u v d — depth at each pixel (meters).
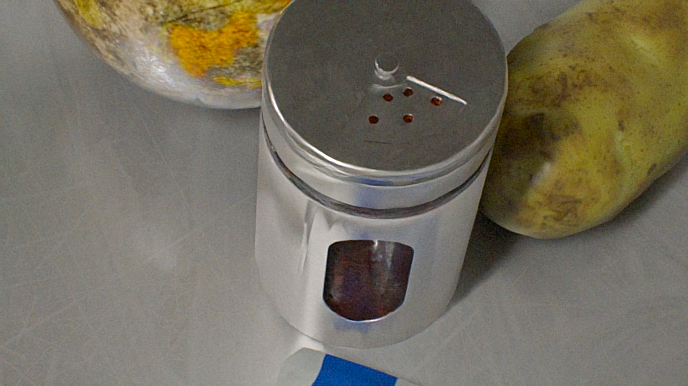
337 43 0.491
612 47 0.571
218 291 0.577
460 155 0.478
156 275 0.578
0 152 0.594
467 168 0.489
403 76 0.487
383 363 0.569
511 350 0.573
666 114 0.571
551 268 0.587
